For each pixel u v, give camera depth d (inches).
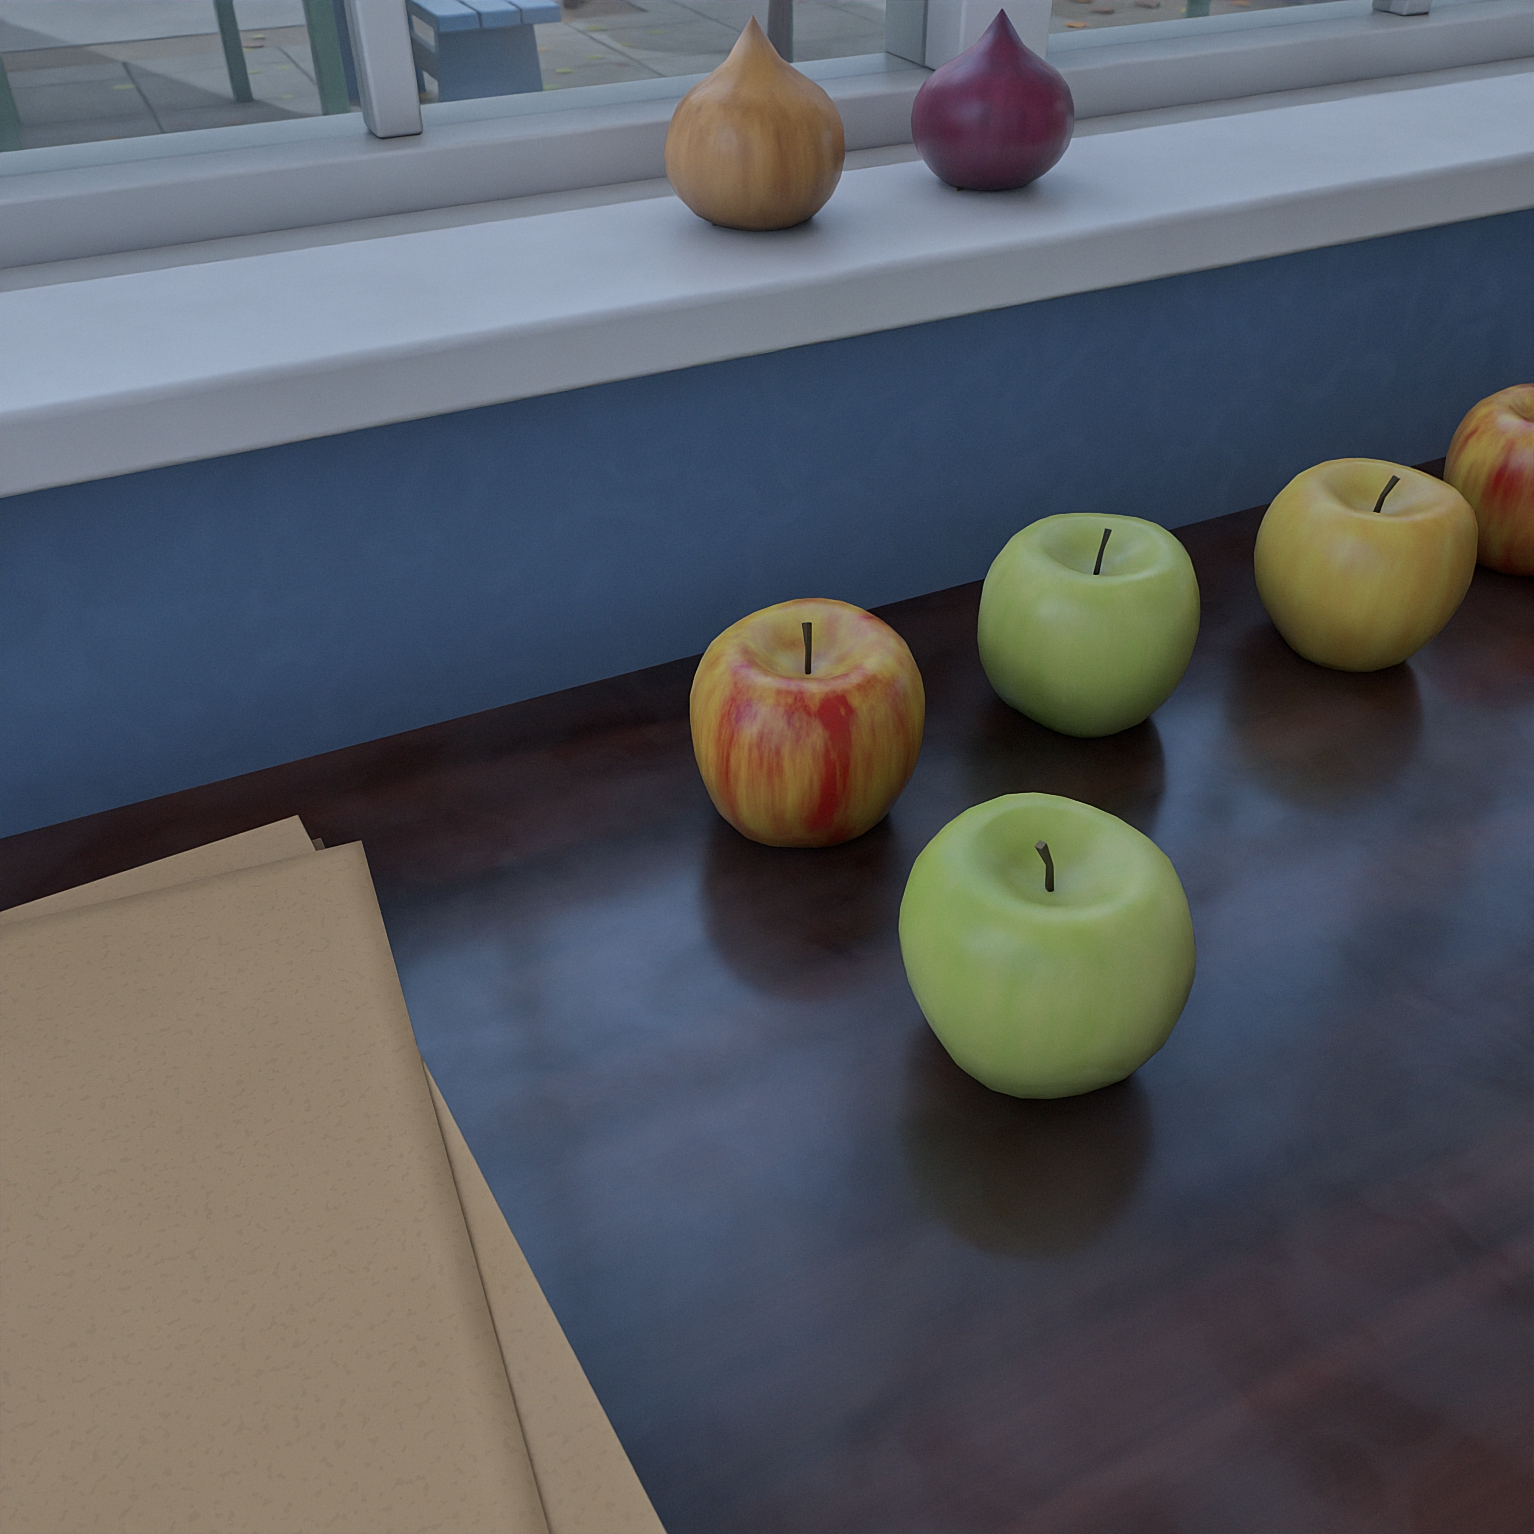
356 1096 13.39
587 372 18.41
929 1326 12.40
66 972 14.64
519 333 17.75
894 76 24.55
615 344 18.37
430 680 24.27
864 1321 12.44
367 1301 11.72
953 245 20.04
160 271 19.32
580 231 20.60
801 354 23.98
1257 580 20.61
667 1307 12.55
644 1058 14.78
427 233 20.55
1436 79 27.77
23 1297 11.72
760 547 25.78
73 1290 11.78
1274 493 31.01
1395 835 17.53
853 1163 13.74
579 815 17.90
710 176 19.63
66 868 17.15
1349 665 20.04
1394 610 19.07
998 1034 13.21
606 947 16.06
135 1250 12.09
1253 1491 11.27
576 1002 15.40
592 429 23.04
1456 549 18.94
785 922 16.37
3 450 15.87
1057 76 21.13
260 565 21.84
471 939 16.17
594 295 18.52
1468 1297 12.60
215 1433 10.85
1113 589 17.58
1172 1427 11.68
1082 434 27.68
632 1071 14.65
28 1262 11.98
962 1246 13.02
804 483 25.44
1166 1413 11.77
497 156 21.60
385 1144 12.95
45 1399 11.04
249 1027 14.08
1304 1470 11.40
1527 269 30.66
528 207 21.51
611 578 24.74
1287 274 27.75
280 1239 12.18
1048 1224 13.20
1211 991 15.49
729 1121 14.14
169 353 17.03
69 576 20.67
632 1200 13.42
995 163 21.23
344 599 22.76
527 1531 10.27
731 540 25.42
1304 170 22.90
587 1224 13.22
